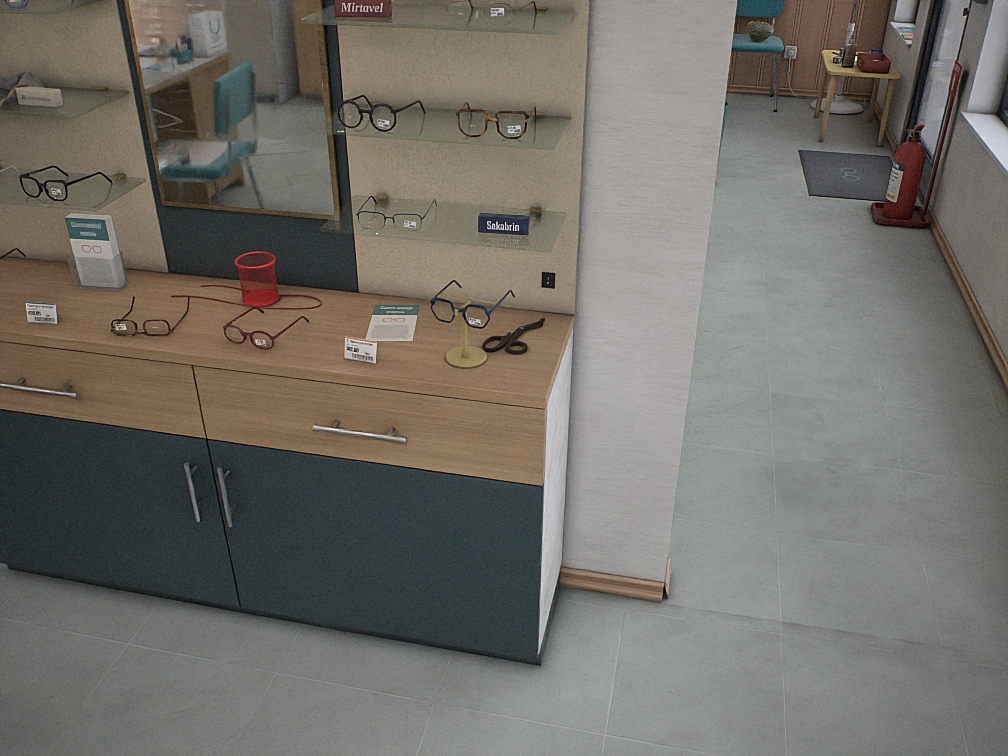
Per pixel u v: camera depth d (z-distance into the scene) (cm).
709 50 171.8
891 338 367.8
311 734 205.9
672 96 177.6
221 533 214.8
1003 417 318.6
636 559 238.4
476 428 183.1
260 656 225.3
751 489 283.4
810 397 329.3
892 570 252.5
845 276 418.4
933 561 255.6
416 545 202.9
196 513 207.8
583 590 245.7
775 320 380.5
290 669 221.9
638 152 184.6
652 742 204.6
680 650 227.8
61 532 227.6
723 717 210.5
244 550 216.0
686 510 274.6
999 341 351.5
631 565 239.7
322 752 201.9
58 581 246.9
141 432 203.9
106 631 231.7
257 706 212.4
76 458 212.8
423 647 228.3
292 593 220.0
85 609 238.1
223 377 190.7
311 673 220.9
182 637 230.3
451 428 184.5
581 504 233.1
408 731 206.9
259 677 219.7
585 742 204.6
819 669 222.6
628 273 198.4
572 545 240.7
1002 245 360.4
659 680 219.7
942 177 462.3
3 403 209.0
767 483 286.0
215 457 202.8
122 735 205.0
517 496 189.7
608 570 242.3
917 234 462.8
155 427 202.2
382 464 193.5
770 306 391.6
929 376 342.3
